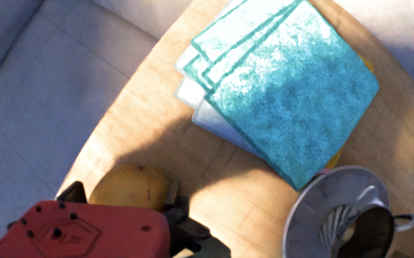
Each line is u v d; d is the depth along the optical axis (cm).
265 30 23.5
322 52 23.1
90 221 12.0
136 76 25.3
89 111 96.1
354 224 24.5
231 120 22.9
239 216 24.5
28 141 93.7
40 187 92.3
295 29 23.2
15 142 93.3
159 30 87.9
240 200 24.7
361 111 23.0
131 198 18.3
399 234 24.9
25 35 97.9
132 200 18.3
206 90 24.0
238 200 24.7
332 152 22.6
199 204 24.5
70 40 98.4
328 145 22.4
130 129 24.8
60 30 98.6
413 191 25.5
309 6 23.1
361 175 24.3
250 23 24.1
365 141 25.7
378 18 24.8
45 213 12.2
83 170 24.3
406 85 26.7
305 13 23.2
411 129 26.2
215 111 24.3
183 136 25.0
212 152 25.0
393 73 26.7
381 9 22.9
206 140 25.0
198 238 14.3
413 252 24.7
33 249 8.6
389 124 26.0
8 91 95.1
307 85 22.7
